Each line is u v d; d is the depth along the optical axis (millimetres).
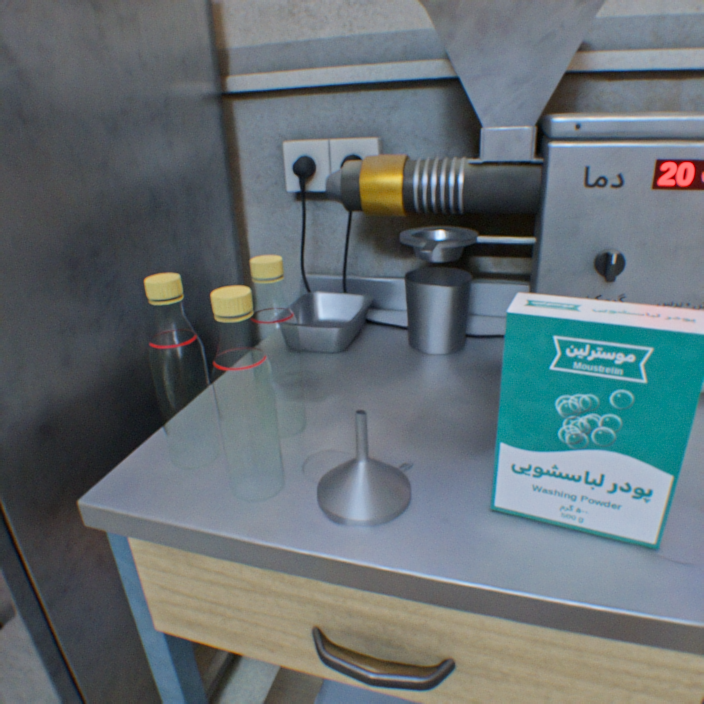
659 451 391
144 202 727
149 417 778
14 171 529
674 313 383
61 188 589
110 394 695
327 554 441
